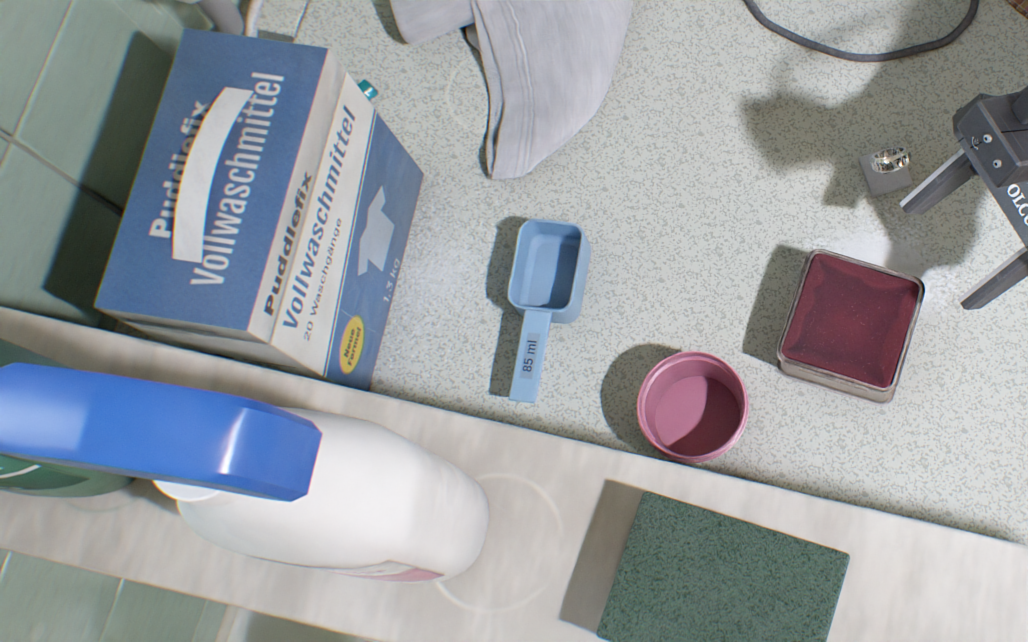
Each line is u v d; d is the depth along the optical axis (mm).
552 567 609
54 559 613
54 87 787
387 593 606
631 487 619
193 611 1109
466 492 573
